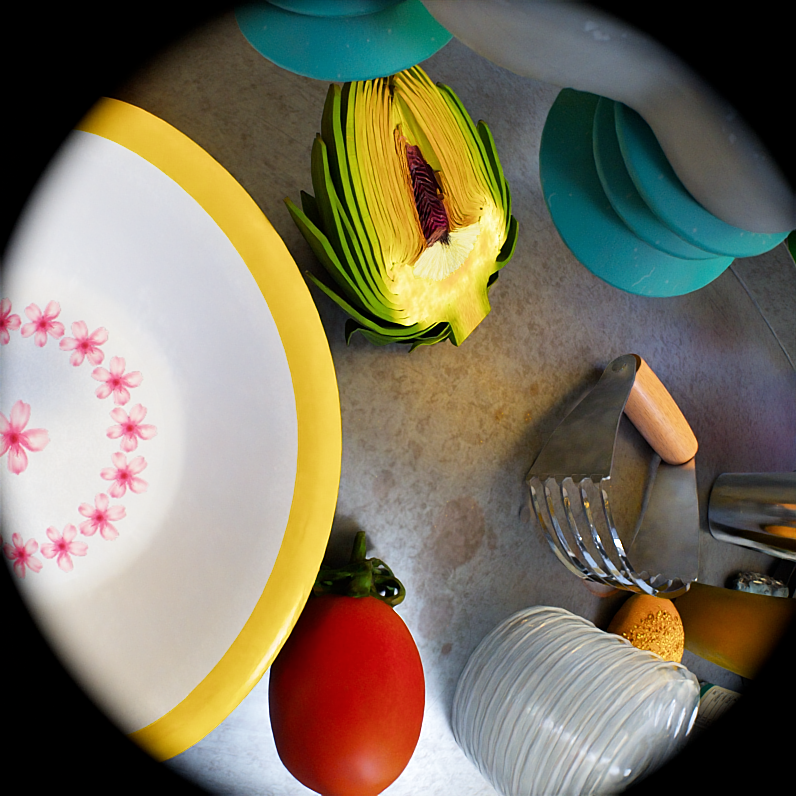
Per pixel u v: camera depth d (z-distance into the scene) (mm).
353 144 108
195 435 133
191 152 102
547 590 218
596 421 201
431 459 187
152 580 120
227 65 150
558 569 222
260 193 157
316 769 97
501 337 210
